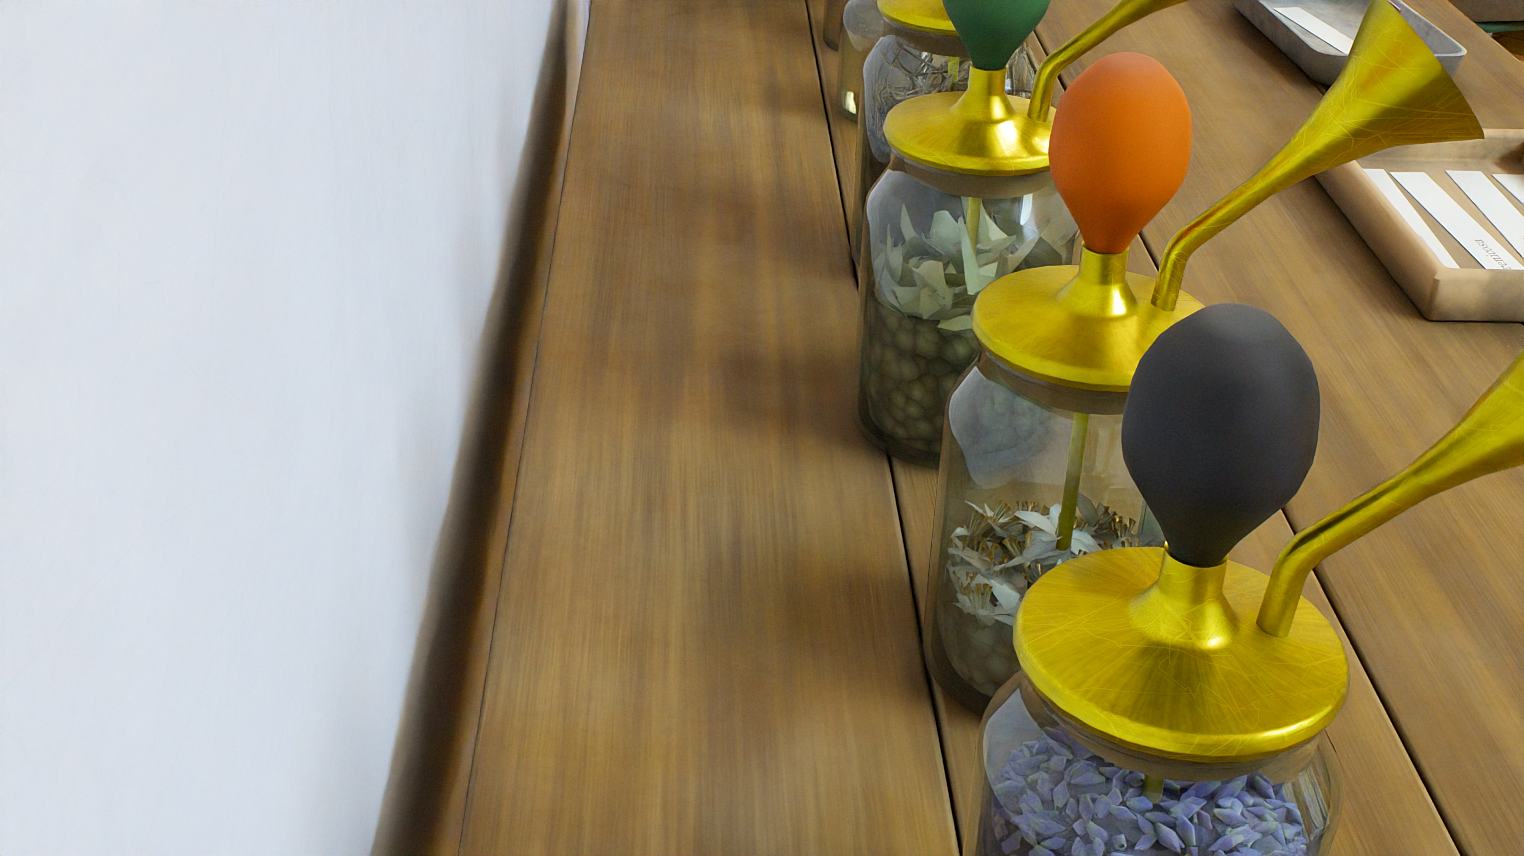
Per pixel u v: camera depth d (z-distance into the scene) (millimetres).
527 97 1126
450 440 765
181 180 345
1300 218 980
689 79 1138
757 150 1038
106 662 303
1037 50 1211
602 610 649
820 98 1117
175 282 342
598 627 640
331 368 498
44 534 272
